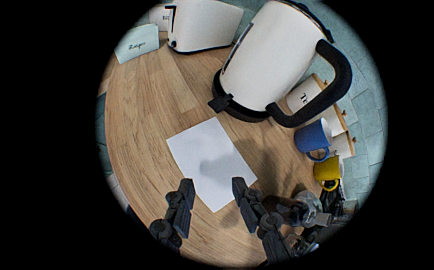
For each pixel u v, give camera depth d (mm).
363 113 165
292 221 72
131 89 117
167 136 132
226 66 153
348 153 180
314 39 64
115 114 83
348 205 170
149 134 116
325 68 227
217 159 152
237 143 180
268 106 174
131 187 62
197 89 193
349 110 215
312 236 123
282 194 167
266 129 223
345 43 115
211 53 275
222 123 185
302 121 123
